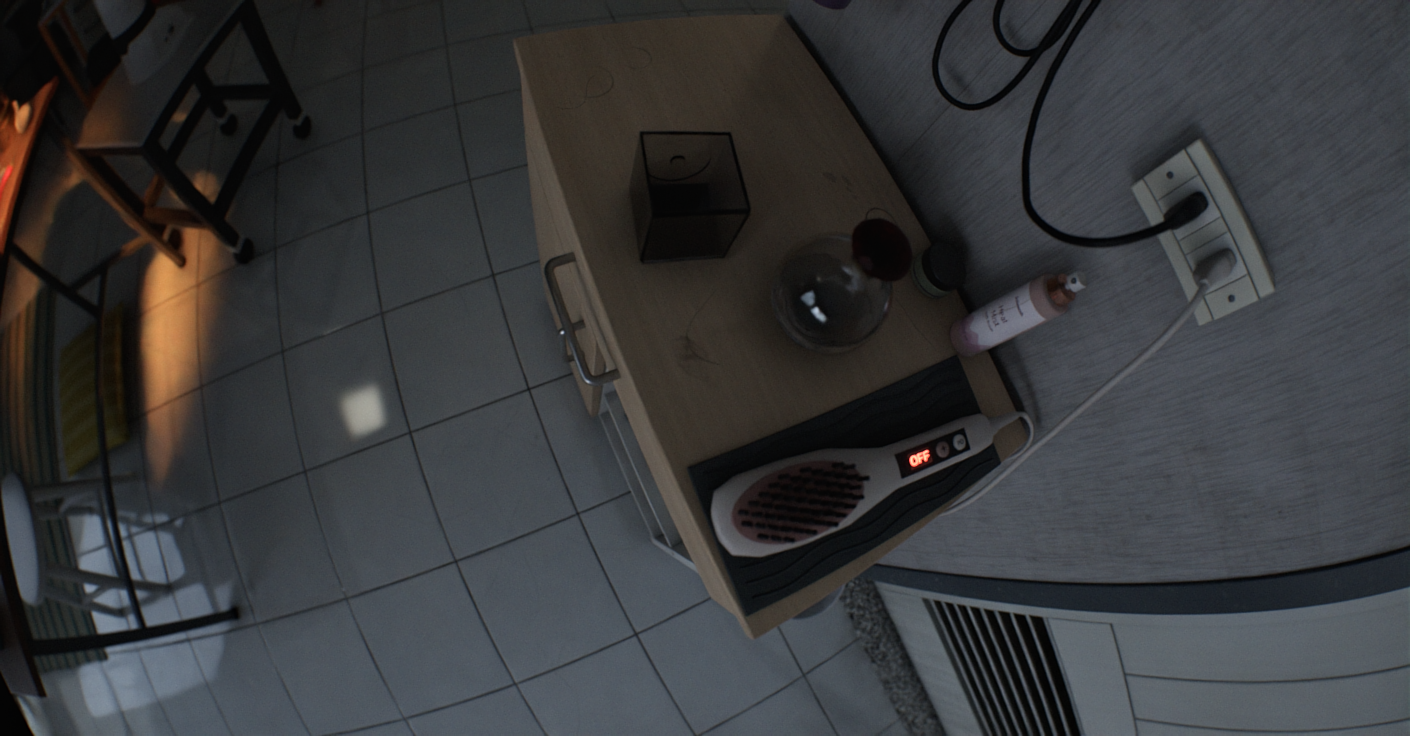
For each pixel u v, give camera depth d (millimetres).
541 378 1054
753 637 325
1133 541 389
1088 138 343
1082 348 411
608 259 397
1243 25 188
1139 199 293
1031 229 426
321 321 904
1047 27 333
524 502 947
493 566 874
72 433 385
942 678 947
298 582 685
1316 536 198
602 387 776
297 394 828
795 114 530
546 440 1010
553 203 506
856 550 372
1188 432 321
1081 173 360
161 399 642
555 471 993
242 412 752
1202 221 252
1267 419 248
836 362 431
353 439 853
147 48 365
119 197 464
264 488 723
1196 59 233
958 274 475
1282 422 235
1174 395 330
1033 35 348
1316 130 166
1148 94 280
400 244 1037
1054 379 449
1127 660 484
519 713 763
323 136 1040
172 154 659
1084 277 353
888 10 475
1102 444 411
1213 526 301
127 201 515
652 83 481
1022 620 1210
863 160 538
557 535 945
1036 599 525
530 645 835
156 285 704
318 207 980
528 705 778
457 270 1069
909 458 375
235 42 989
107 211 634
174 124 822
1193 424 316
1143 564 378
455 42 1291
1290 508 226
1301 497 217
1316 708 174
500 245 1127
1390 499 130
